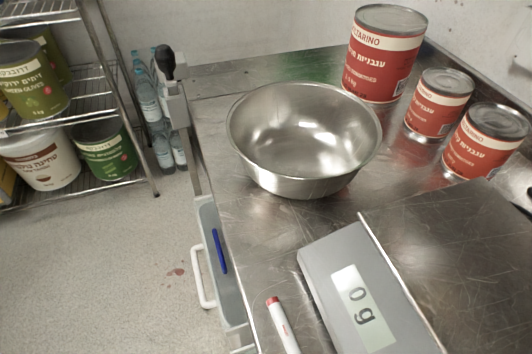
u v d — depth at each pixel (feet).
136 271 4.628
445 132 2.135
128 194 5.586
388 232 1.342
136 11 4.628
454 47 2.483
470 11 2.279
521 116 1.760
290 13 5.390
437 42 2.628
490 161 1.762
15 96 3.661
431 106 2.005
